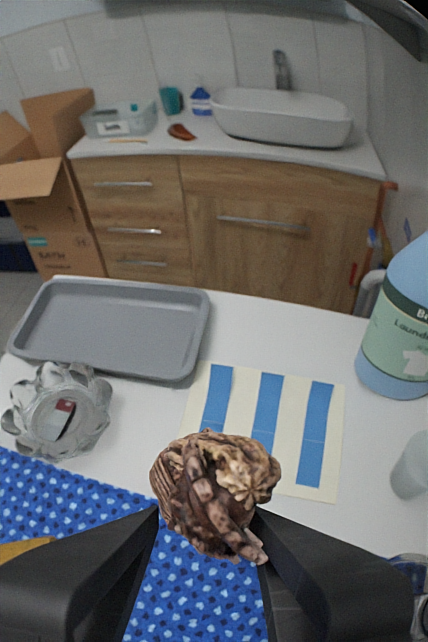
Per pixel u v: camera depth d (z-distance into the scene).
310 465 0.351
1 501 0.412
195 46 0.960
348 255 1.061
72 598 0.068
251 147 0.937
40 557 0.085
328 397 0.371
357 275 1.104
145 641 0.303
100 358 0.487
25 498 0.408
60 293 0.565
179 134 1.032
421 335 0.274
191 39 0.938
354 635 0.051
